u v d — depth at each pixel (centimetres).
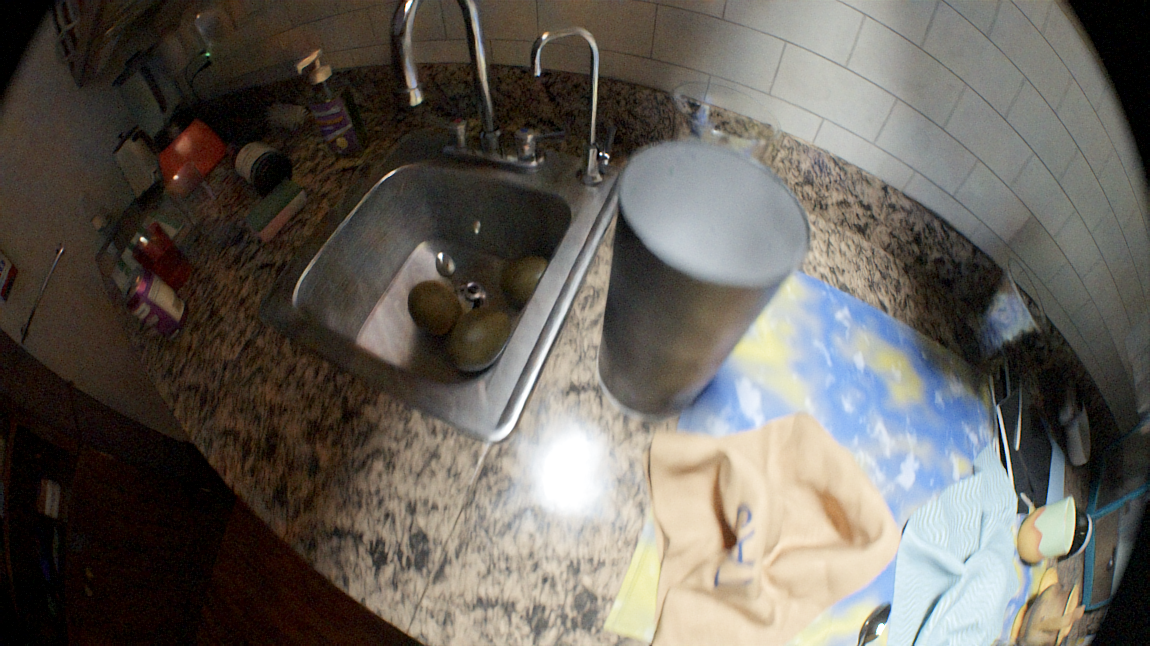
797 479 27.0
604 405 32.7
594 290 38.1
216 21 39.3
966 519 22.8
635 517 28.3
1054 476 20.3
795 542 24.6
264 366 34.8
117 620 34.4
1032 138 12.9
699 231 24.9
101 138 39.4
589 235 41.1
